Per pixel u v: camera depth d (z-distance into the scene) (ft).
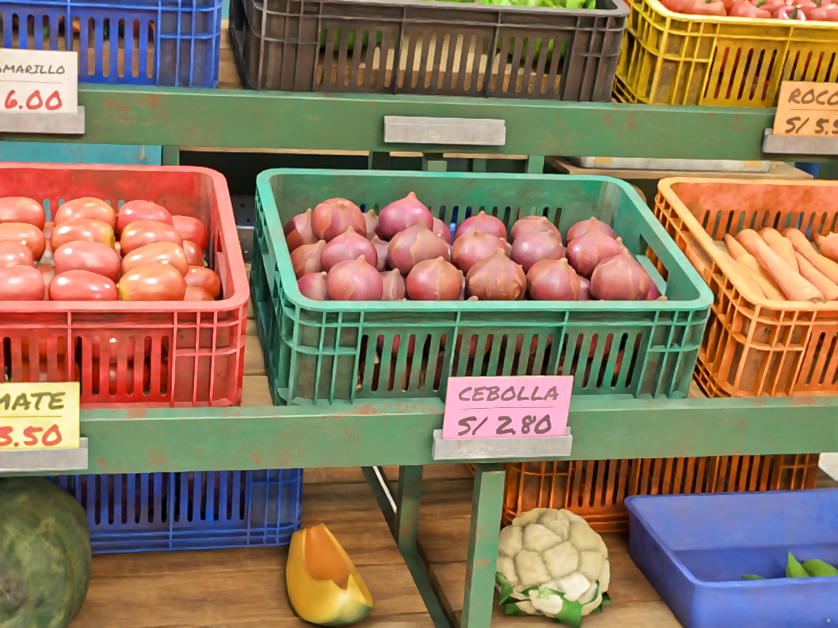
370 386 5.372
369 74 6.219
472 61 6.472
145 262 5.242
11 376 5.278
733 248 6.498
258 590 6.397
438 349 5.348
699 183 6.497
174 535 6.659
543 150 6.447
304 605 6.127
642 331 5.505
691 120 6.527
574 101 6.481
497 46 6.505
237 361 5.182
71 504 5.866
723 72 6.952
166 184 5.945
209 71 6.056
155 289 5.073
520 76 6.417
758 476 7.497
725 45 6.511
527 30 6.266
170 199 5.985
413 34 6.164
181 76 6.044
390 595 6.440
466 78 6.366
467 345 5.366
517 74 6.368
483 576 5.674
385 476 7.704
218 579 6.467
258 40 6.119
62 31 6.057
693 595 6.212
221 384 5.237
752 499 7.101
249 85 6.219
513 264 5.489
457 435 5.355
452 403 5.294
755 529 7.145
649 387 5.660
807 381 5.866
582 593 6.215
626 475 7.287
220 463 5.248
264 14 5.972
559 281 5.480
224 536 6.686
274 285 5.465
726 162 12.676
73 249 5.191
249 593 6.365
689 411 5.593
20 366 5.010
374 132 6.223
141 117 5.962
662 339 5.546
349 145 6.231
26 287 5.007
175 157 11.031
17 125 5.795
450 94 6.351
